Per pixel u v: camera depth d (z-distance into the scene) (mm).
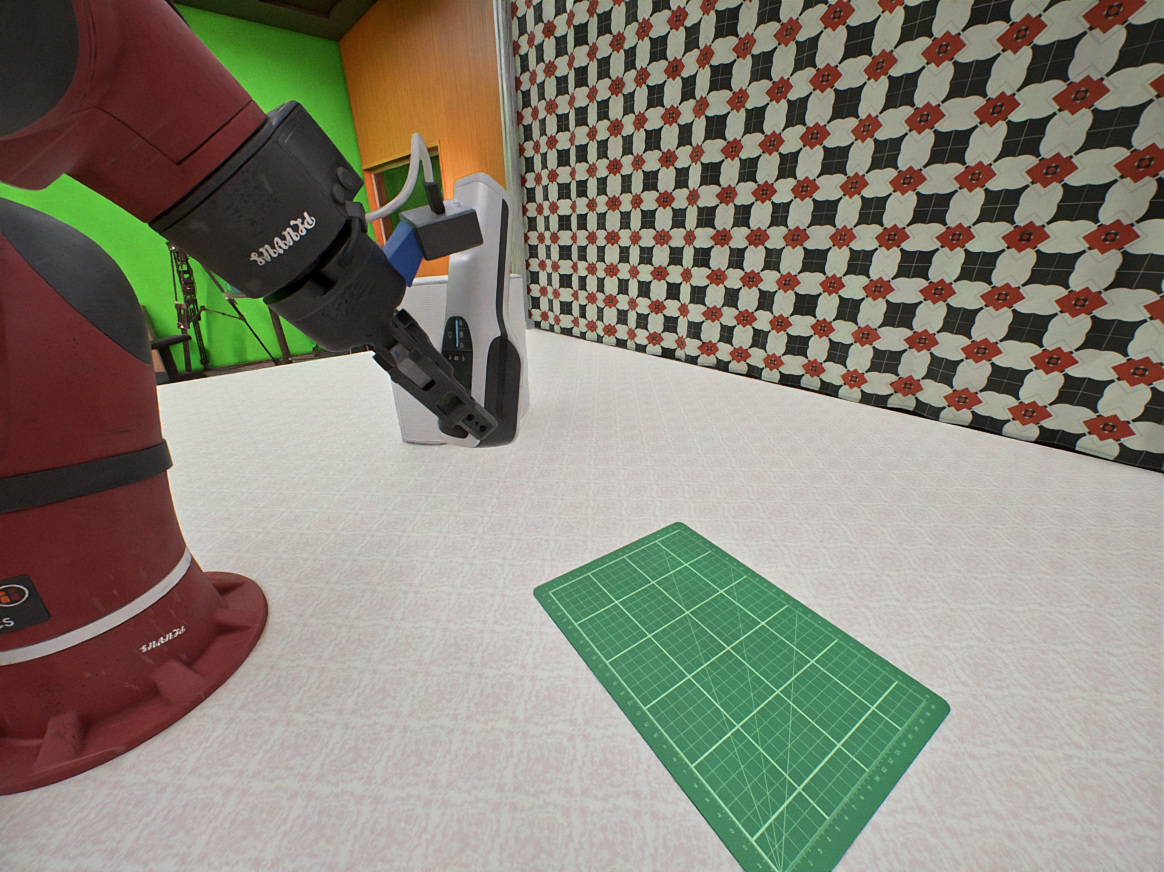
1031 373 754
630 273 1342
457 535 551
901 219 821
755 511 593
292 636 414
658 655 389
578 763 312
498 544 534
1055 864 260
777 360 1082
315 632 418
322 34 3912
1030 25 658
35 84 109
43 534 288
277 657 394
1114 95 617
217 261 226
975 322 786
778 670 375
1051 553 510
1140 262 648
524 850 269
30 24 102
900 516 579
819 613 433
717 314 1181
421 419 772
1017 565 492
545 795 295
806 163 914
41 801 294
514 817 284
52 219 326
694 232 1140
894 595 454
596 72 1221
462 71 2848
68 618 304
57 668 309
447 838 274
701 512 592
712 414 910
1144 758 312
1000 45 686
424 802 292
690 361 1257
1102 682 364
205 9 3463
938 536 540
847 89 837
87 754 311
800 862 261
